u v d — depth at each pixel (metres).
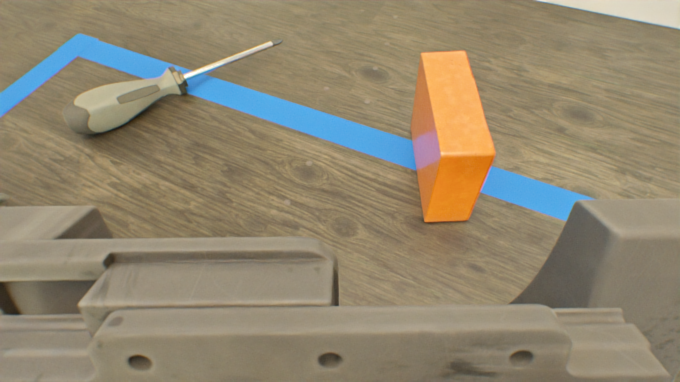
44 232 0.058
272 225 0.282
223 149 0.324
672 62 0.361
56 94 0.369
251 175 0.308
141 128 0.340
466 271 0.258
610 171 0.297
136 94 0.332
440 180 0.234
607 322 0.051
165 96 0.362
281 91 0.360
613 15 0.403
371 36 0.399
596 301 0.062
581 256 0.064
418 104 0.282
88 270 0.051
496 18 0.408
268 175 0.307
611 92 0.343
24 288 0.055
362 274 0.259
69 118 0.315
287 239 0.054
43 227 0.059
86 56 0.399
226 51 0.395
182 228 0.284
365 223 0.280
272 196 0.296
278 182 0.303
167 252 0.052
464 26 0.403
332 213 0.286
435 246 0.268
